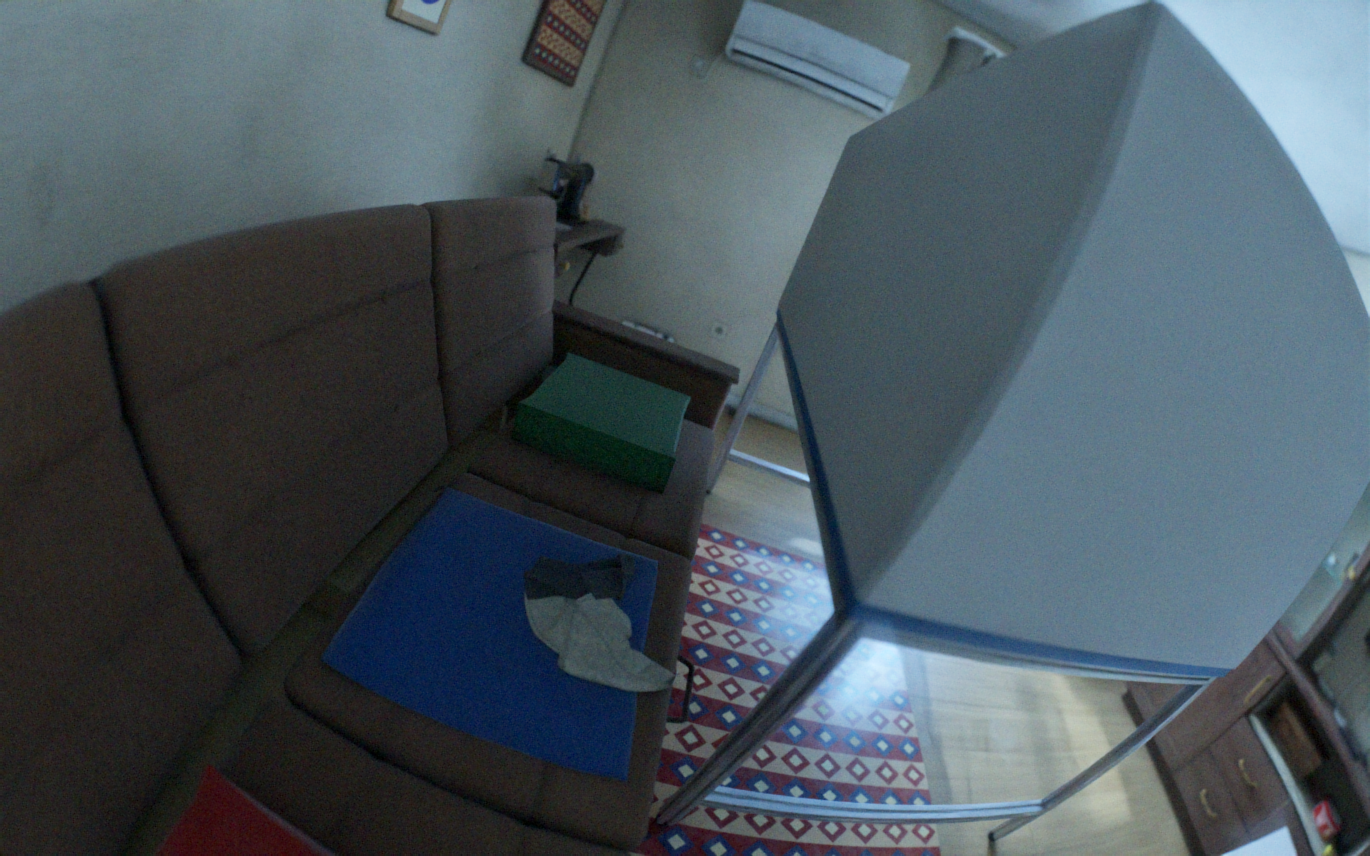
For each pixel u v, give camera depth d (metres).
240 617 0.409
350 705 0.475
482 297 1.012
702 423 1.621
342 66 0.734
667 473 1.159
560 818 0.482
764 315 2.594
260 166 0.658
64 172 0.206
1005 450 0.372
